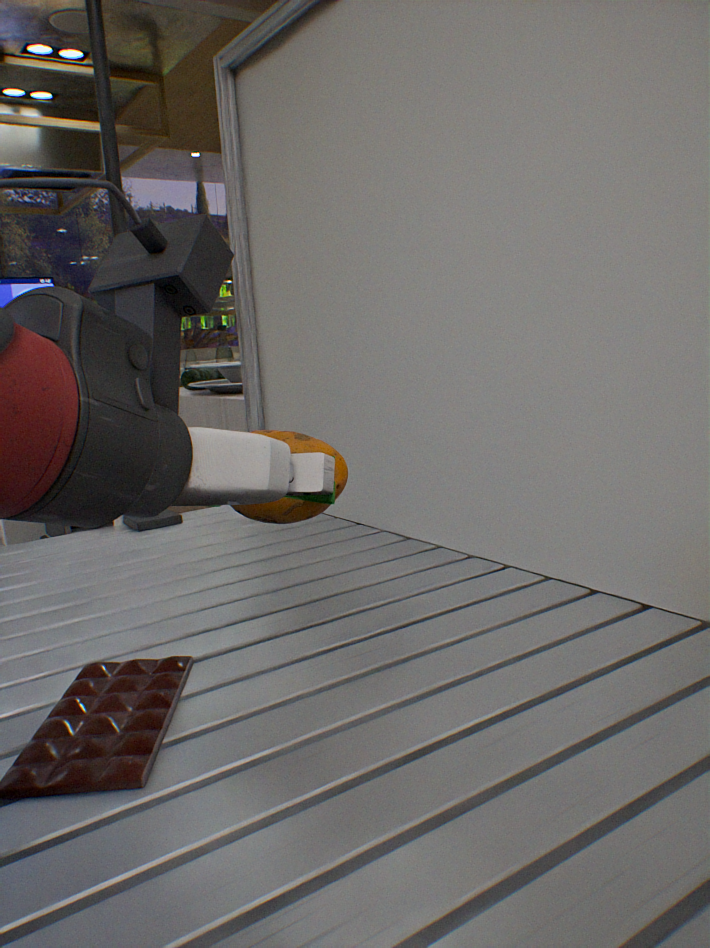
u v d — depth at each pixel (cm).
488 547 73.5
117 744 42.1
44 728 44.3
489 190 66.5
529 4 60.1
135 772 39.1
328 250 89.0
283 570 75.8
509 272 66.0
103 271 42.4
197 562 79.9
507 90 63.2
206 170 669.6
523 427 67.3
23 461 29.7
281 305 100.1
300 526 92.7
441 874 31.2
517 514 69.6
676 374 54.2
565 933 27.7
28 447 29.6
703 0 48.8
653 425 56.4
